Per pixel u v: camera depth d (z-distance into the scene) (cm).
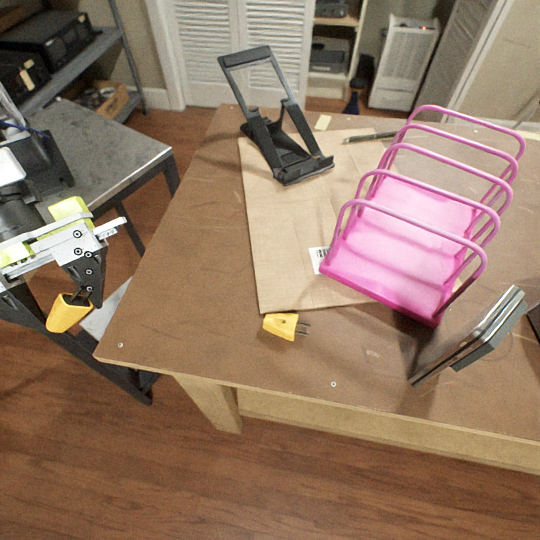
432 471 105.3
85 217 33.0
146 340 41.4
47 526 97.6
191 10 188.3
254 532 96.5
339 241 48.0
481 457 87.0
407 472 105.2
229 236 51.6
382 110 235.3
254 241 50.4
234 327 42.4
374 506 100.1
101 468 106.2
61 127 70.6
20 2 175.0
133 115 232.5
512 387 37.8
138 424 113.8
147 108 232.0
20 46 147.8
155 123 226.2
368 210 51.8
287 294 44.8
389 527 97.1
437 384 38.1
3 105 49.3
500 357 39.9
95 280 34.3
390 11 229.6
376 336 41.6
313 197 56.2
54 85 149.9
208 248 50.2
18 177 25.1
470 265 48.1
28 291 34.9
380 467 106.0
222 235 51.7
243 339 41.4
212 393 64.4
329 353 40.3
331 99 244.7
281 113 63.8
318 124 70.4
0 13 158.2
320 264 45.6
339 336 41.6
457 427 36.2
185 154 205.1
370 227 49.6
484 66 180.5
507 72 180.8
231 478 104.4
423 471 105.3
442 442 89.1
